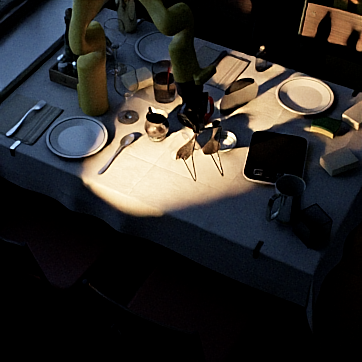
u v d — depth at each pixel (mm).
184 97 2249
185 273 2638
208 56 2955
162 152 2608
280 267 2324
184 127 2691
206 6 3368
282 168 2536
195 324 2502
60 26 3036
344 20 3083
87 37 2507
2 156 2670
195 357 2184
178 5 2160
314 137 2662
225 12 3342
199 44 3009
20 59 2896
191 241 2449
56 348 2973
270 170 2529
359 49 3106
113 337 2478
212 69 2221
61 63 2802
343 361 2942
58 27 3032
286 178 2383
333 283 3185
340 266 3244
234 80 2860
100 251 2700
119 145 2630
